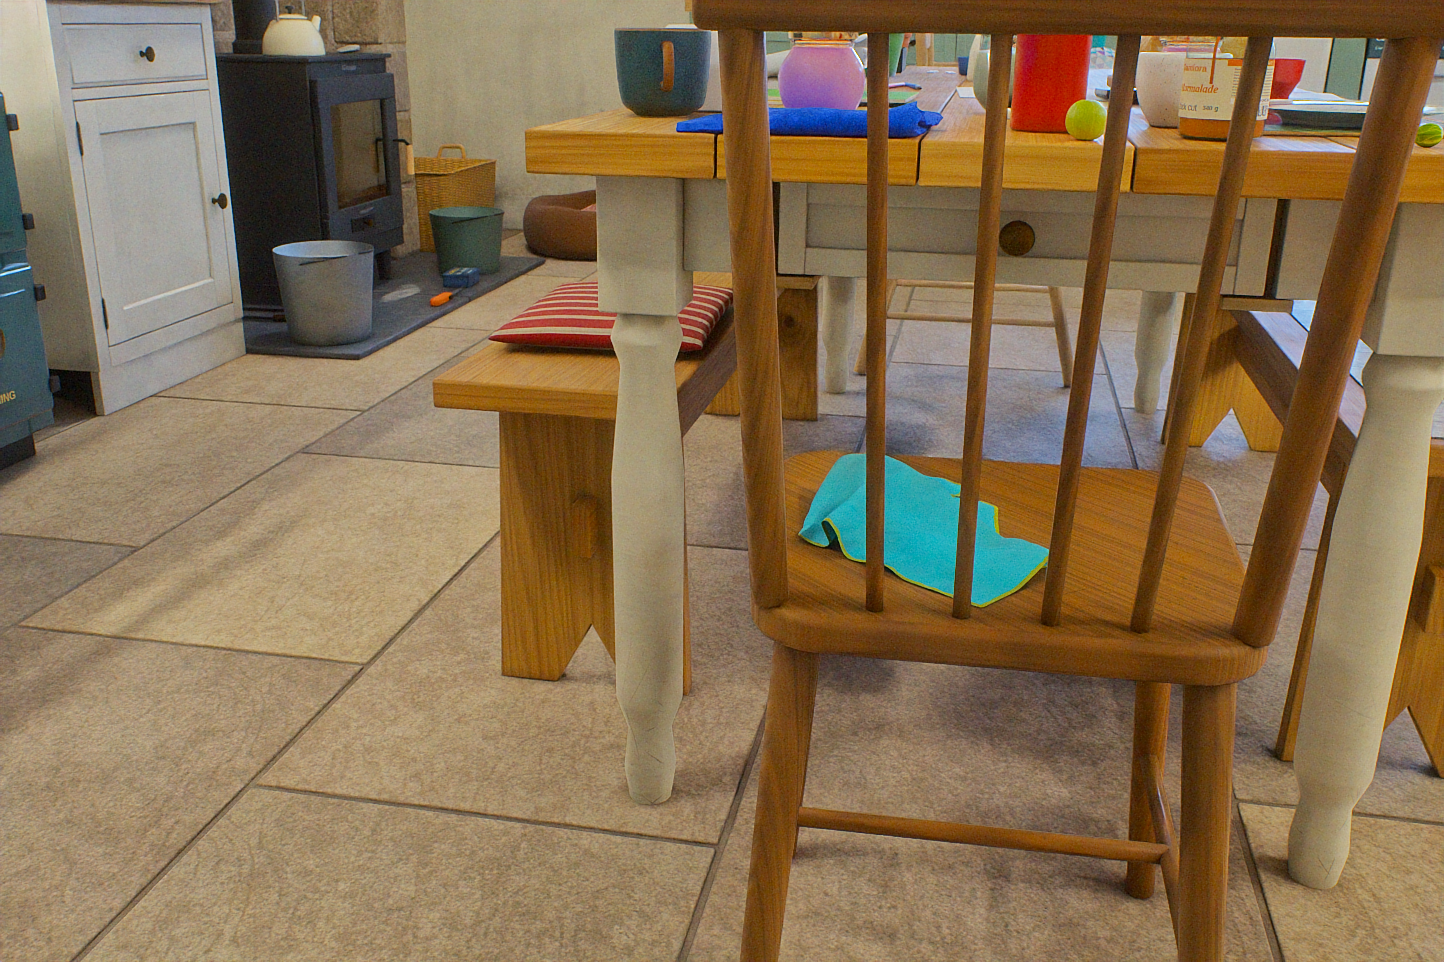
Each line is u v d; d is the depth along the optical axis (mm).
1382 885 1378
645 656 1429
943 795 1531
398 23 4571
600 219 1280
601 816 1483
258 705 1714
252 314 3850
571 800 1513
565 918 1314
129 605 1998
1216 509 1130
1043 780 1563
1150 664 884
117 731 1648
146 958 1253
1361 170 737
